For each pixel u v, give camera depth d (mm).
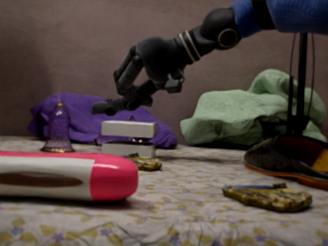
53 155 481
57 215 423
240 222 438
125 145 835
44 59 1281
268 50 1304
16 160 467
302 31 794
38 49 1279
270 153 720
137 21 1287
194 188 601
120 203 496
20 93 1281
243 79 1304
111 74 1289
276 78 1193
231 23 840
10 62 1277
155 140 1086
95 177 459
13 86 1279
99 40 1285
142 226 412
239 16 836
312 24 754
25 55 1278
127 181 469
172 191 574
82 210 450
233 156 991
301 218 459
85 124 1112
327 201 549
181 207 496
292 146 811
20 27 1275
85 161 471
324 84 1314
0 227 392
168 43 864
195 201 523
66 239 387
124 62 890
